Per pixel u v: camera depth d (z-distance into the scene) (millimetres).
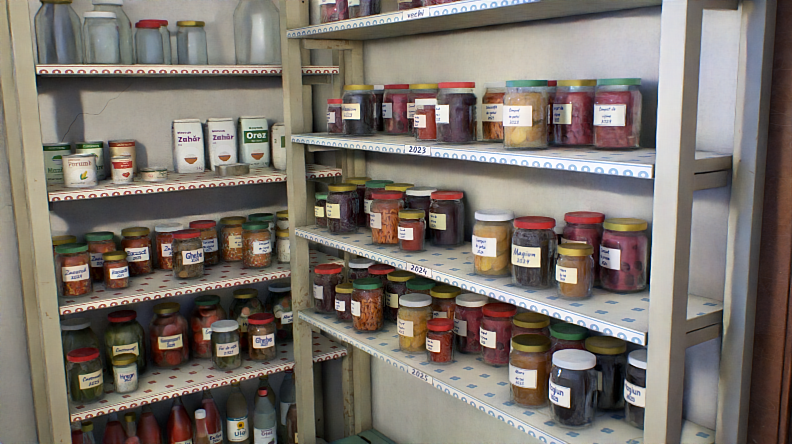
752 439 1386
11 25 1825
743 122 1297
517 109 1480
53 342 1977
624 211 1591
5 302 2189
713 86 1391
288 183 2282
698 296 1459
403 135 2063
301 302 2327
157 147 2379
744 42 1279
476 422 2090
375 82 2311
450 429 2195
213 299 2432
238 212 2565
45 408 2242
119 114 2300
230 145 2404
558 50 1690
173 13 2351
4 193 2149
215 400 2609
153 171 2139
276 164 2390
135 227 2329
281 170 2367
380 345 1989
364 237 2099
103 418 2396
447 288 2019
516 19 1711
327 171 2375
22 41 1842
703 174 1285
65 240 2149
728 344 1368
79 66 1920
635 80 1437
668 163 1180
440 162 2090
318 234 2158
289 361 2393
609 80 1441
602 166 1284
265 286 2661
